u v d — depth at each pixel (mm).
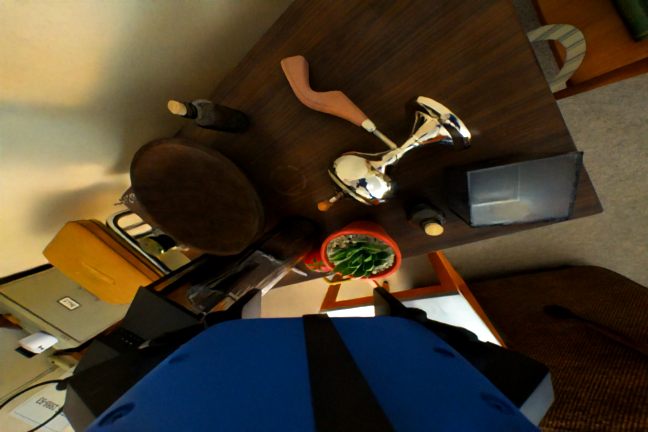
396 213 288
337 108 210
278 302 1452
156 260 507
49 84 233
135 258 472
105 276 484
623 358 449
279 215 350
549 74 530
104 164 426
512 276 794
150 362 78
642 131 536
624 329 492
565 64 401
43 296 850
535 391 59
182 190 352
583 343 503
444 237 287
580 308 576
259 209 267
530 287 702
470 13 174
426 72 202
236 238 349
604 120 545
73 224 428
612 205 634
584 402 417
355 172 181
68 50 212
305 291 1298
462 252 857
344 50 211
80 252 456
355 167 181
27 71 212
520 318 623
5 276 818
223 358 56
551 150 206
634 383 410
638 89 502
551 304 619
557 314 583
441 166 241
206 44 279
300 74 215
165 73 291
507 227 256
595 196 216
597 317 539
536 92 188
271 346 61
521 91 190
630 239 667
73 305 896
